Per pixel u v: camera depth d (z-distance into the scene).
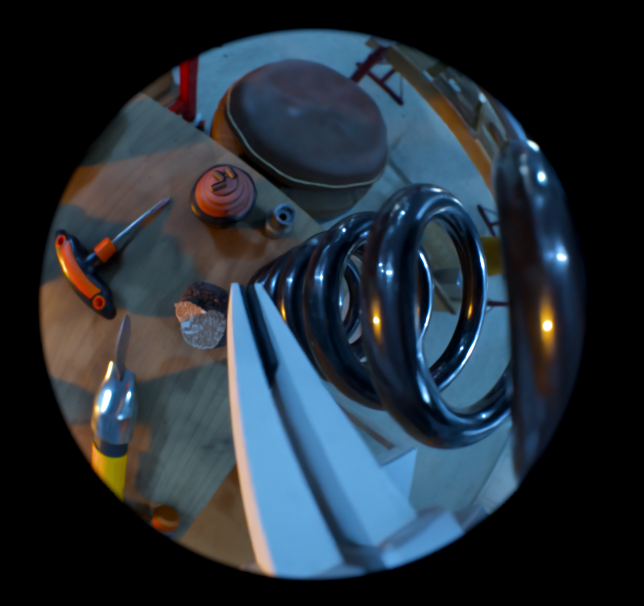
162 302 0.206
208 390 0.227
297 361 0.053
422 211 0.055
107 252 0.165
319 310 0.079
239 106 0.285
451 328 1.570
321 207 0.429
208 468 0.223
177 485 0.204
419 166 1.424
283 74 0.298
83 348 0.166
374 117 0.380
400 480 0.526
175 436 0.209
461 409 0.057
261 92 0.284
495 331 1.951
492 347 1.935
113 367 0.153
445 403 0.051
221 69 0.831
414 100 1.462
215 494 0.674
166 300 0.208
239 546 0.501
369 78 1.255
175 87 0.535
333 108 0.350
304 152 0.322
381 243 0.050
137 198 0.188
